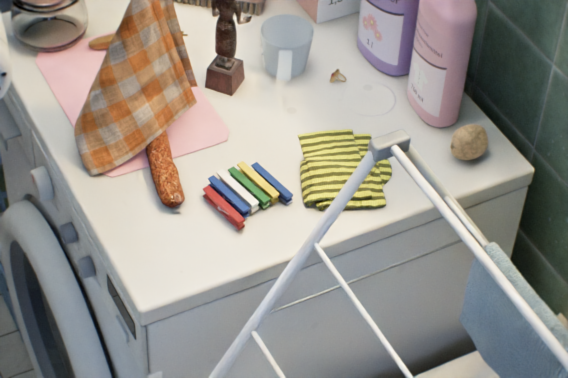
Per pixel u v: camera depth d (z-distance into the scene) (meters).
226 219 1.580
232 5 1.653
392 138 1.344
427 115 1.706
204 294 1.508
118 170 1.629
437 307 1.780
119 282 1.519
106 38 1.784
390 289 1.692
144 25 1.534
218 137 1.679
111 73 1.565
